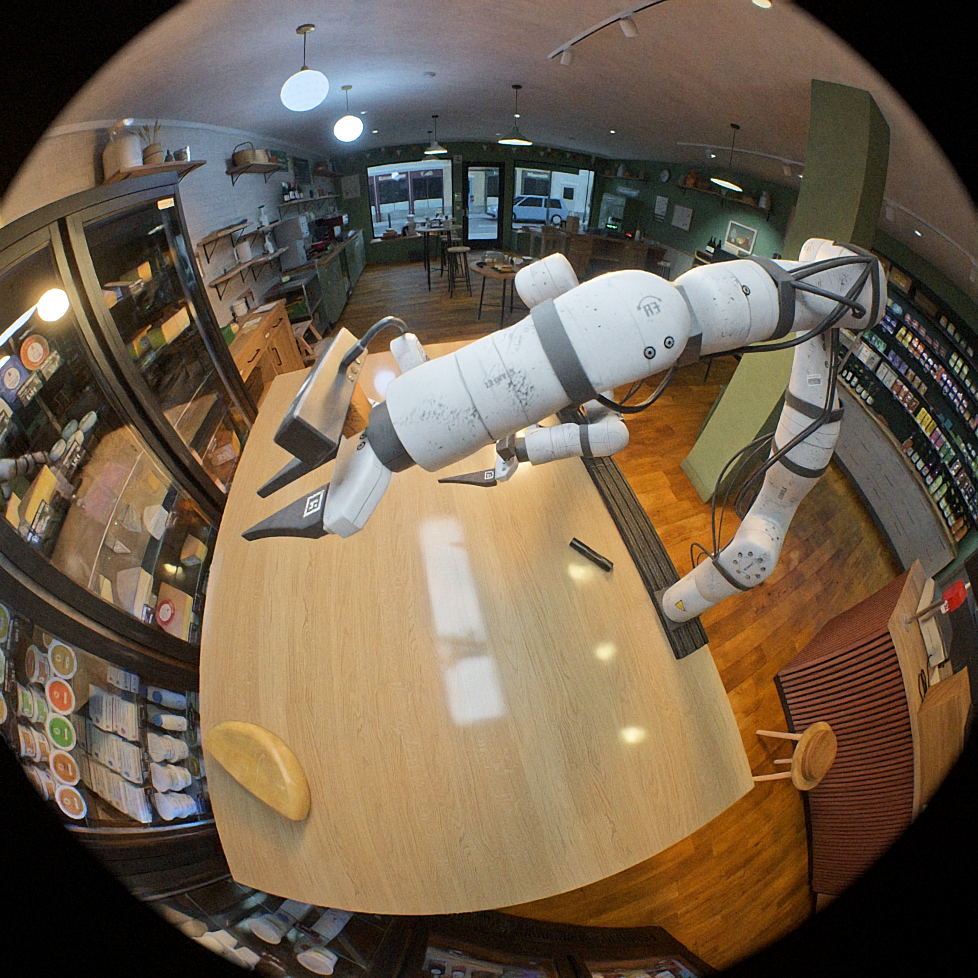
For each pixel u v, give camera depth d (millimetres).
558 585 692
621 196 4757
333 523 187
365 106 1726
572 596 674
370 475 201
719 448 1724
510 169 5183
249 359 1657
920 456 1087
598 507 835
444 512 820
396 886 213
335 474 213
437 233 5835
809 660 840
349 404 184
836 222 493
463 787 398
